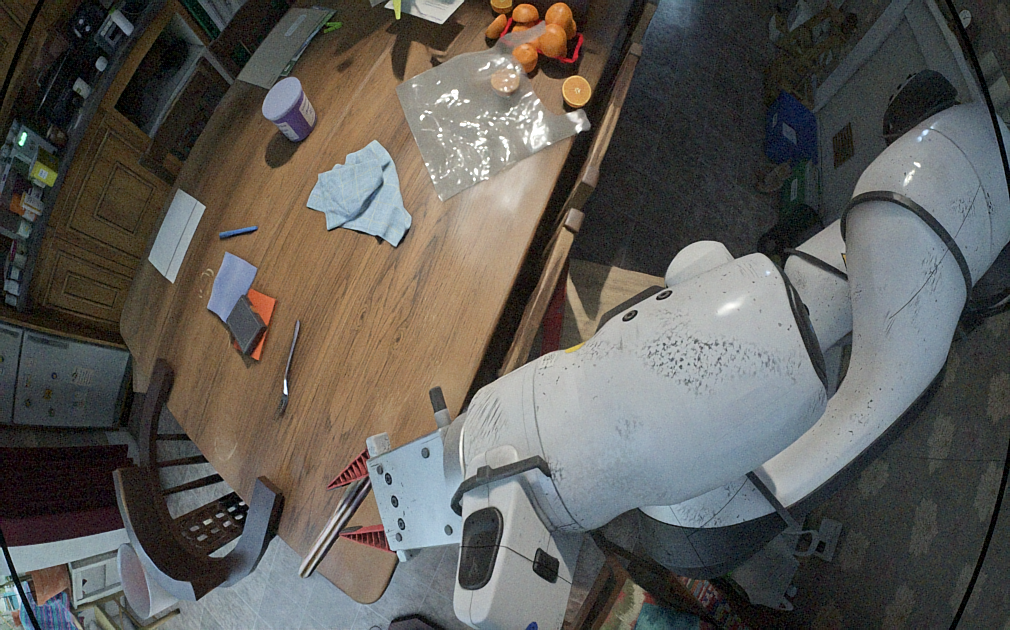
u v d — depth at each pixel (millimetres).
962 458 349
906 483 555
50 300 790
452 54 746
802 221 1188
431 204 669
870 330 133
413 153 695
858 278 144
